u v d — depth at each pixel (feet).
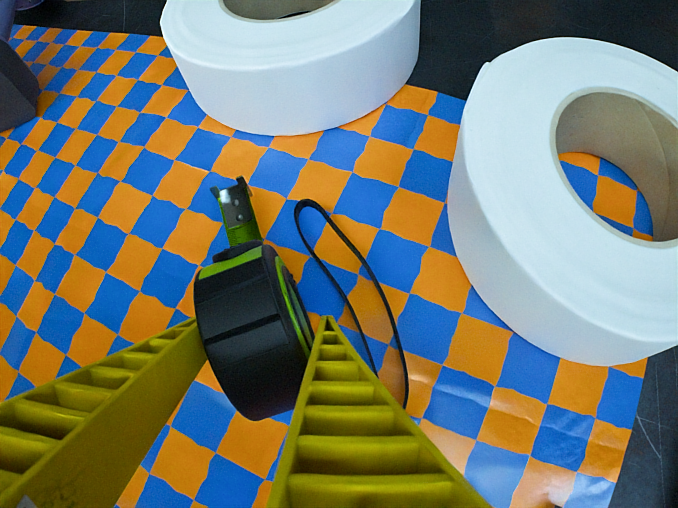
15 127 0.932
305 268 0.691
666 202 0.601
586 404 0.559
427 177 0.734
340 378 0.376
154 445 0.599
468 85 0.812
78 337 0.681
